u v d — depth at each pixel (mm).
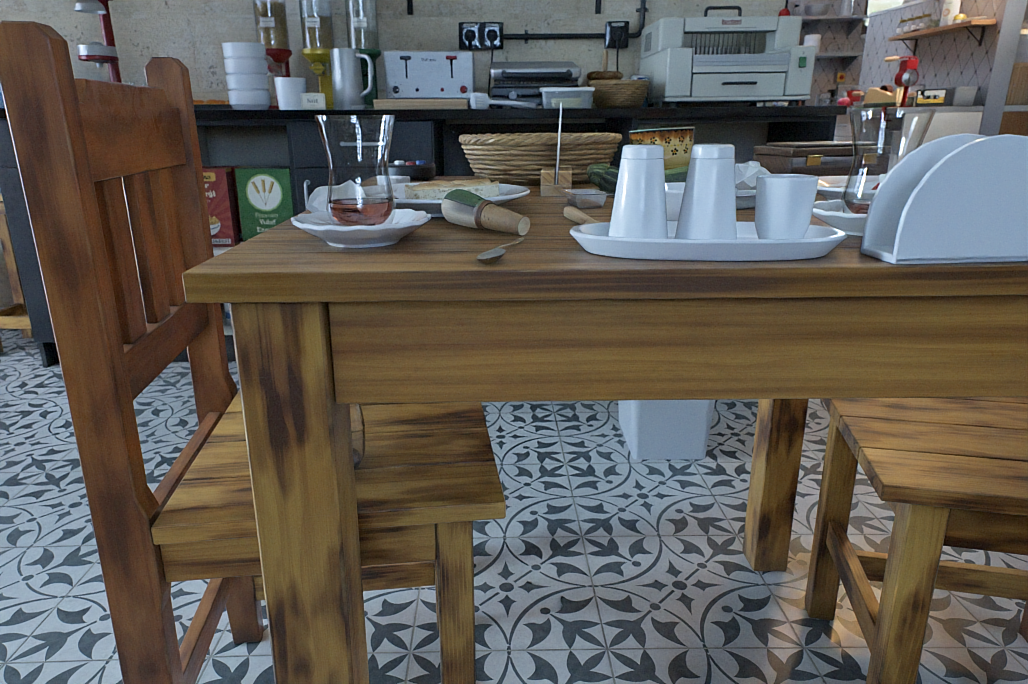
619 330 517
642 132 1068
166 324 862
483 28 2677
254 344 503
